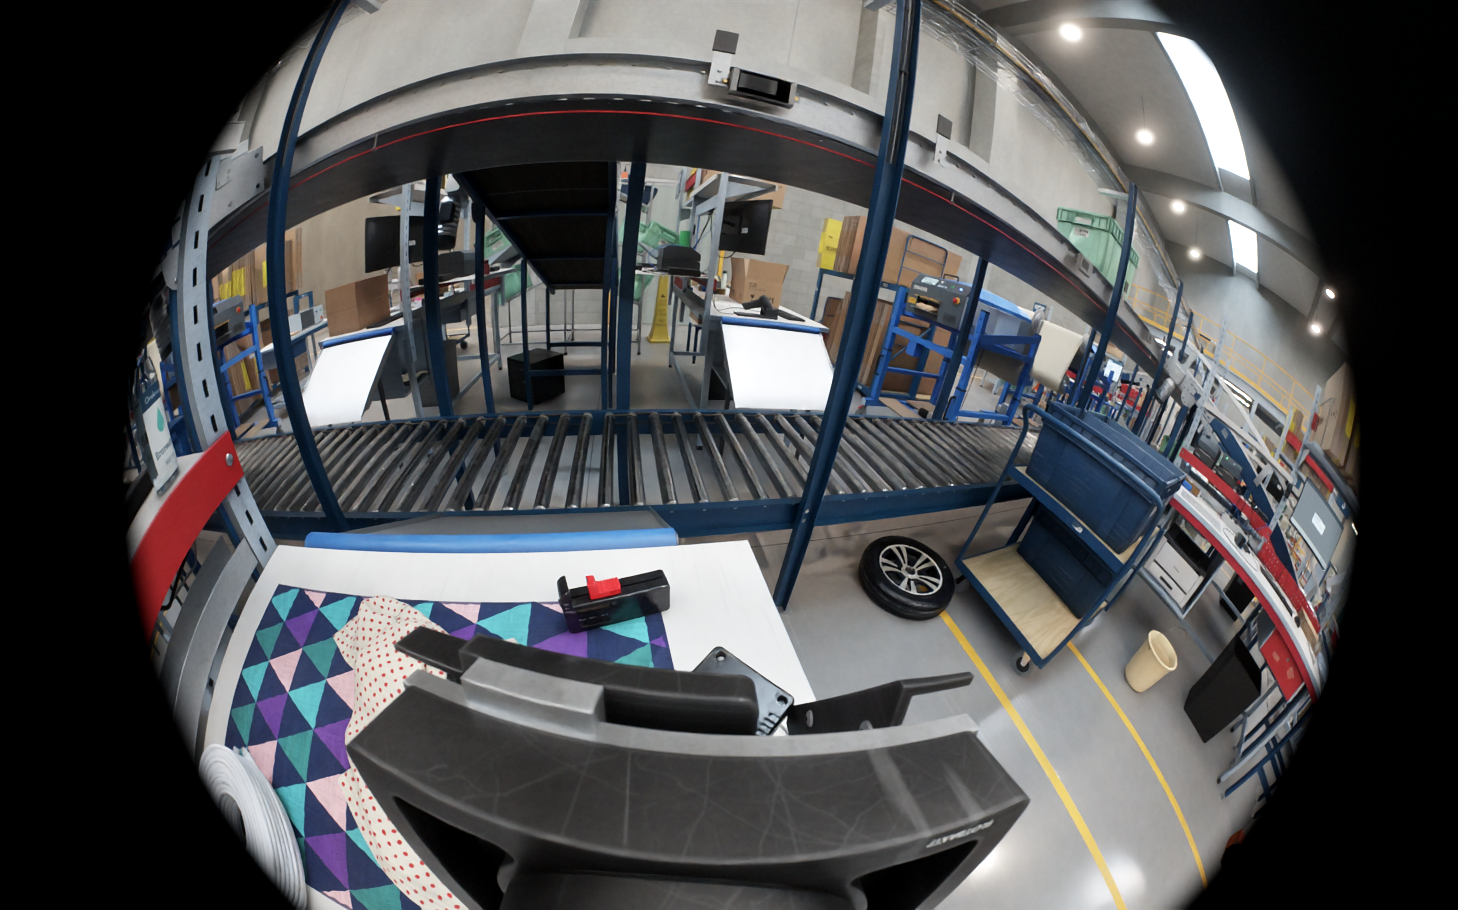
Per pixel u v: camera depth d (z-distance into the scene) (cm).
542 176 114.6
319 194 43.0
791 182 119.4
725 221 175.0
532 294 498.0
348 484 89.3
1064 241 94.4
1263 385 463.0
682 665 32.8
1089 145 70.7
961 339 192.2
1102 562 117.7
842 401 103.8
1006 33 304.5
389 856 7.9
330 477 85.7
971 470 167.2
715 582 42.5
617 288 310.7
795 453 244.2
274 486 70.6
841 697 9.0
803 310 642.5
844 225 373.4
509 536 42.8
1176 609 102.4
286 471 79.1
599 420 159.0
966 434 211.4
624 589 34.3
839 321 440.8
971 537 153.5
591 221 171.5
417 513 85.6
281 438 93.8
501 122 51.9
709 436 150.4
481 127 51.4
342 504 78.1
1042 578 152.8
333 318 124.5
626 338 146.4
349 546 33.1
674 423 158.5
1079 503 104.5
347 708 17.2
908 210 118.2
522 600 35.1
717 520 119.2
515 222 155.3
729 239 198.2
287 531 67.6
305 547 28.7
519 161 89.5
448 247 107.2
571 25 253.1
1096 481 96.9
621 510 105.0
